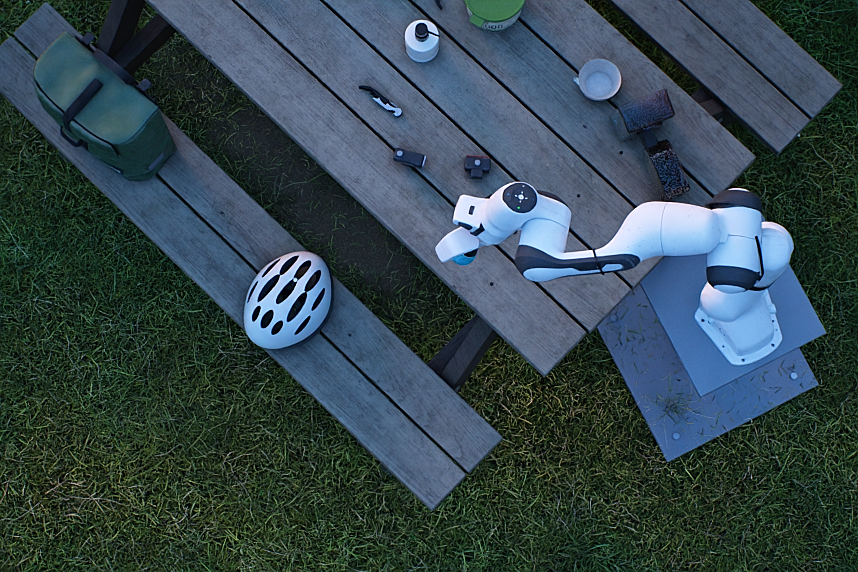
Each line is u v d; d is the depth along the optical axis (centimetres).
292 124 534.5
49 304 602.7
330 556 588.4
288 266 549.3
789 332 535.4
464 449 549.0
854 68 611.7
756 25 568.6
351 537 588.0
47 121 566.9
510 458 592.3
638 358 595.8
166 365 599.0
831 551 586.4
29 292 603.5
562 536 588.4
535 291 525.7
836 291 599.8
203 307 600.5
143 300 602.5
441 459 548.6
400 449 549.2
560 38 537.5
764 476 590.5
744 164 530.8
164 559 589.0
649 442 592.8
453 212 529.7
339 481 592.0
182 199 565.5
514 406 594.7
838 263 601.2
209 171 563.6
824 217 603.7
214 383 597.8
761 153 607.3
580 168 531.2
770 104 564.5
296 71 537.0
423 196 530.5
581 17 538.5
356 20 539.2
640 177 530.5
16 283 603.7
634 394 594.0
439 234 528.7
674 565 586.0
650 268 526.3
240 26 539.4
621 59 536.3
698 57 567.2
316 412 595.9
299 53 537.9
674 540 587.7
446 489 547.2
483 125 533.6
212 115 611.4
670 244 465.0
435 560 587.8
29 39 571.2
